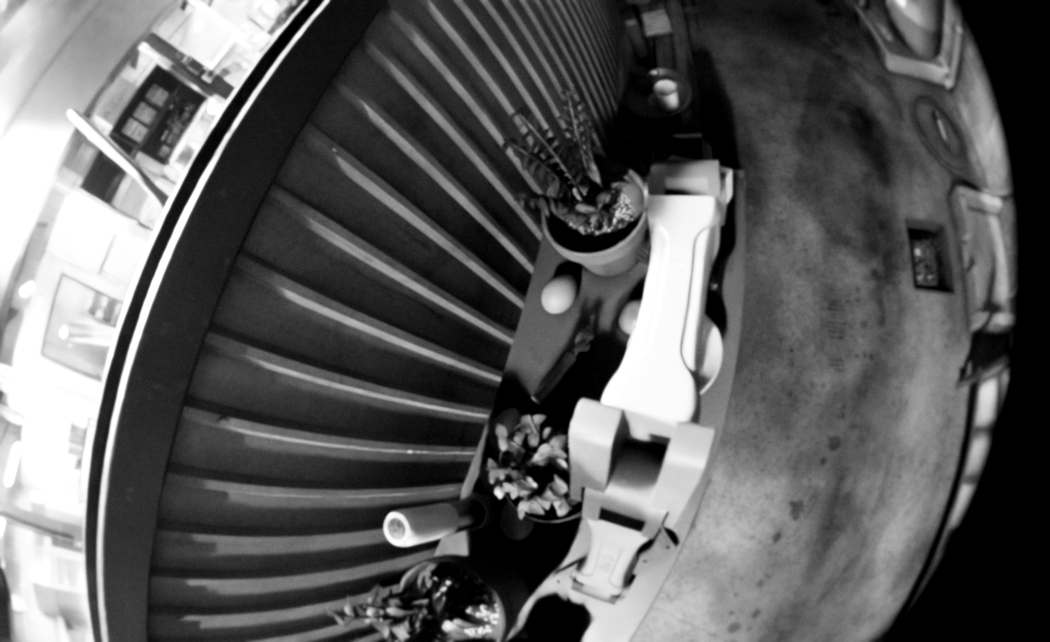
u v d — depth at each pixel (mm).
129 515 247
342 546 504
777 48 1115
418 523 407
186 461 331
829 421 613
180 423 330
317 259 457
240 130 339
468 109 656
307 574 437
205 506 342
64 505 3020
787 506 597
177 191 341
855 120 748
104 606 182
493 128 703
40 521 1190
